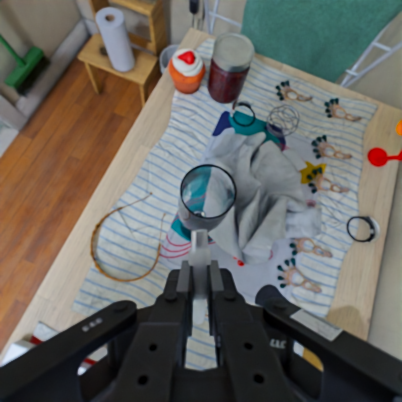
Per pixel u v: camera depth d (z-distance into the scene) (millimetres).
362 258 415
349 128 484
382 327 367
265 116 477
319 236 419
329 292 393
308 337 66
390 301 372
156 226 403
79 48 1503
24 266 1150
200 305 125
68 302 363
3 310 1094
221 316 76
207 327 367
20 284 1128
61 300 363
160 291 376
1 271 1137
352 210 436
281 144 459
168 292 92
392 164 470
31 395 54
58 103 1399
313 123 481
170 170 431
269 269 394
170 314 78
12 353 324
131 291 372
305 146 462
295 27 555
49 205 1237
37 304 359
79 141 1345
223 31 1171
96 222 398
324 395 64
